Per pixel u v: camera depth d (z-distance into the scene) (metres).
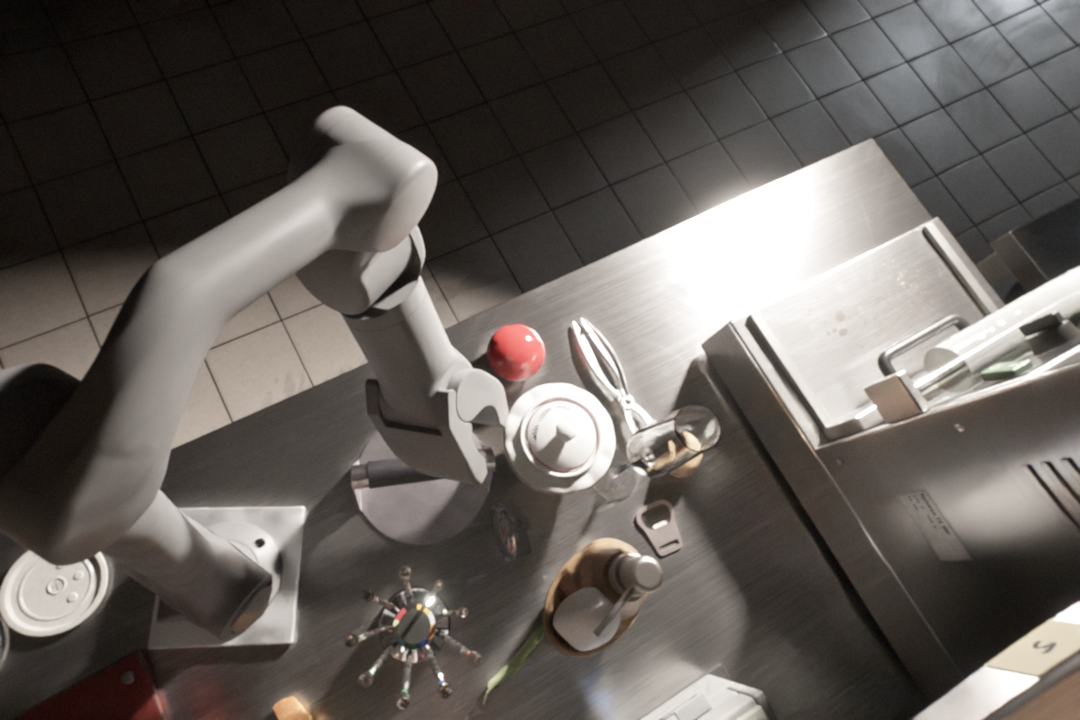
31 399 0.296
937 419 0.584
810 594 0.808
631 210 2.006
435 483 0.784
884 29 2.388
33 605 0.690
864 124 2.236
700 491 0.829
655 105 2.142
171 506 0.433
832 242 0.974
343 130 0.402
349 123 0.406
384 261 0.467
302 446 0.779
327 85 1.995
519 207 1.956
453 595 0.751
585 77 2.139
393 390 0.542
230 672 0.698
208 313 0.316
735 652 0.774
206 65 1.959
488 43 2.127
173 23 1.988
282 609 0.714
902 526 0.682
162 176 1.830
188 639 0.693
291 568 0.727
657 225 2.002
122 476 0.294
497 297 1.855
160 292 0.302
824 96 2.254
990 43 2.433
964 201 2.191
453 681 0.724
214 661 0.699
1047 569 0.554
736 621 0.785
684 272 0.925
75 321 1.677
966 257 0.874
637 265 0.918
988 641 0.647
